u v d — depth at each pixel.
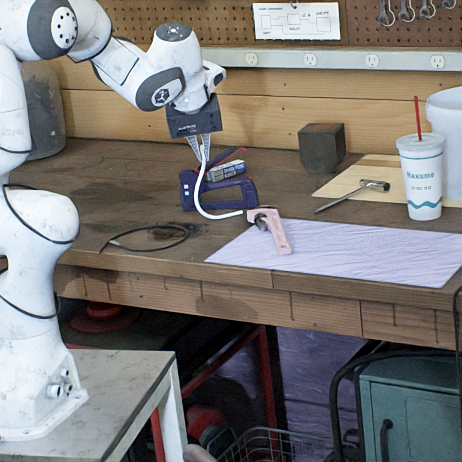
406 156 2.543
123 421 2.146
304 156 2.949
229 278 2.478
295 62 3.029
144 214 2.820
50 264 2.132
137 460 2.964
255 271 2.440
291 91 3.096
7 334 2.171
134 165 3.184
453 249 2.419
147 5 3.220
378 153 3.035
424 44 2.875
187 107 2.544
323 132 2.910
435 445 2.535
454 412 2.484
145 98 2.434
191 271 2.521
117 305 3.045
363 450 2.630
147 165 3.171
